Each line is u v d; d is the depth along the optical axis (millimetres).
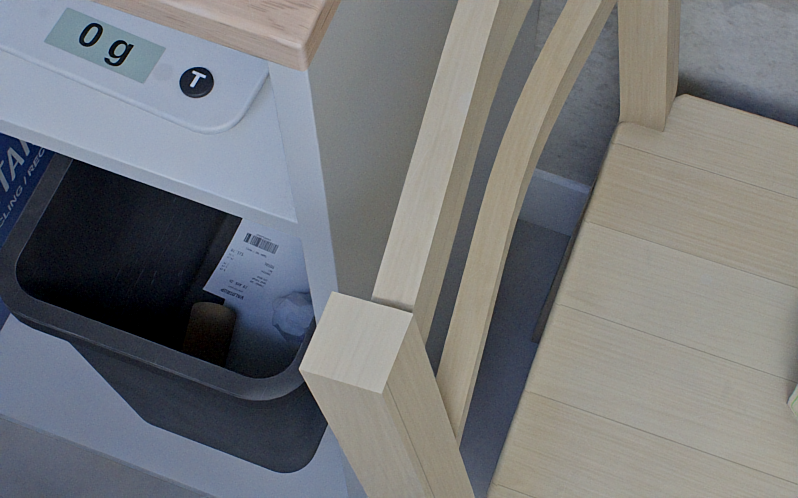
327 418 533
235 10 507
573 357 908
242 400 1012
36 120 737
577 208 1388
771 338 913
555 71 716
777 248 940
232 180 721
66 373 1367
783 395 896
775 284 929
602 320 919
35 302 1039
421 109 790
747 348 910
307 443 1252
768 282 930
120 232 1209
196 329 1335
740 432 886
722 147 973
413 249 515
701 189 960
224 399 1026
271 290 1397
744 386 899
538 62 718
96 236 1167
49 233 1089
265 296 1394
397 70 698
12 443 1357
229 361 1366
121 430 1342
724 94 1150
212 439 1287
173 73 728
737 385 899
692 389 898
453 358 650
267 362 1366
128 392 1231
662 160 969
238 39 513
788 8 1029
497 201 685
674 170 966
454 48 553
